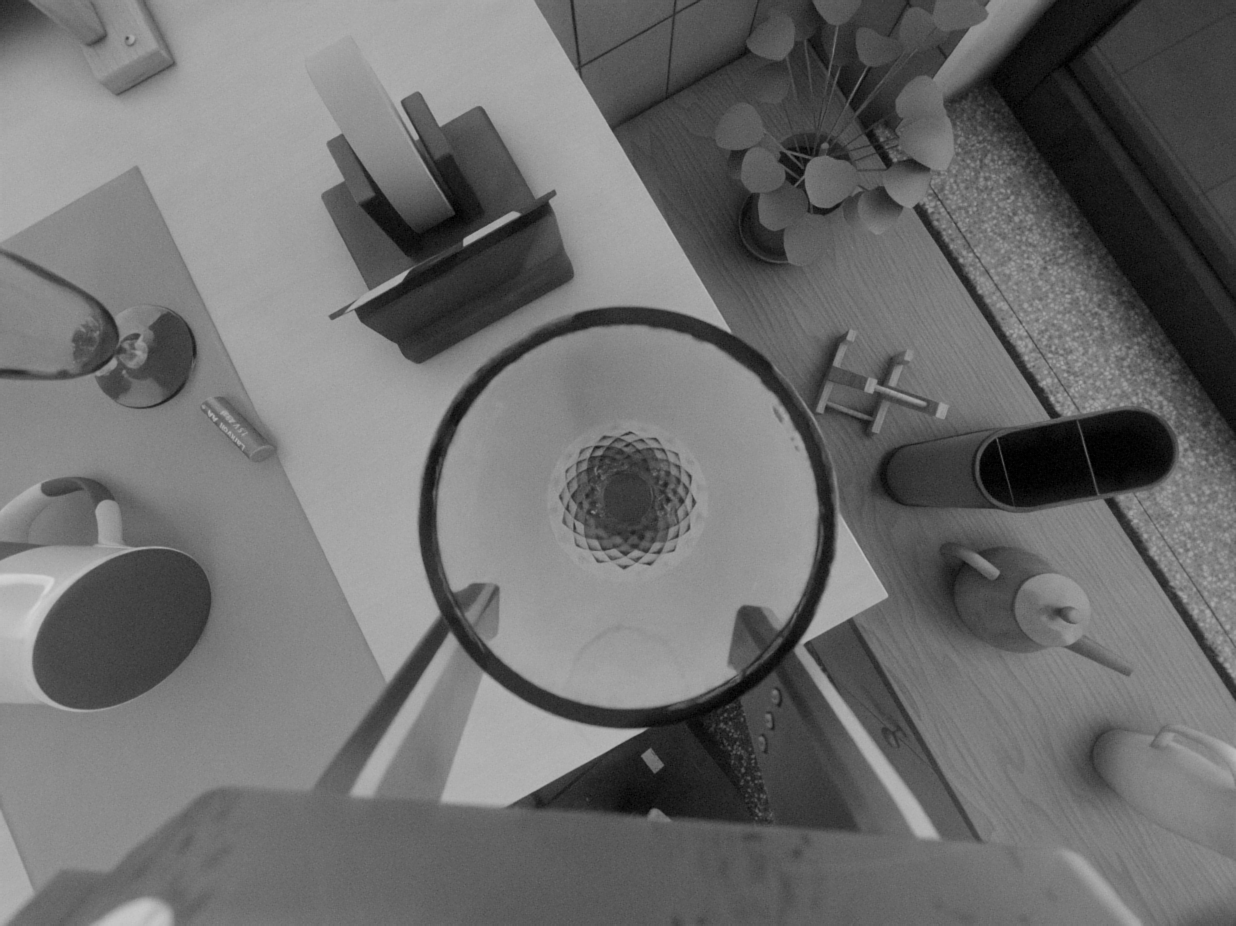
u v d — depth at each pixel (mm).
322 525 275
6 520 261
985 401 651
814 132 567
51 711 274
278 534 276
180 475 281
